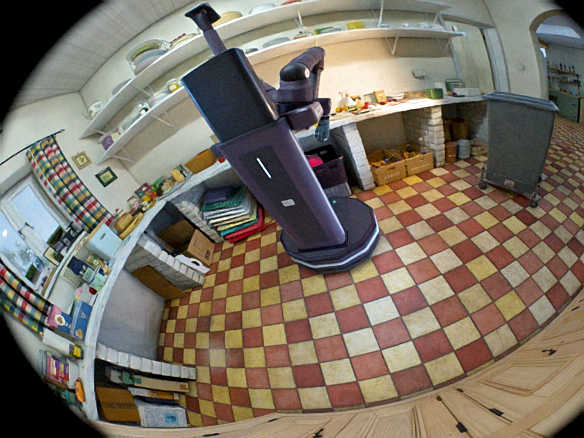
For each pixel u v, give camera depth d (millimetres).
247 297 1184
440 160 1615
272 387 636
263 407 524
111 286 573
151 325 1023
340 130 1402
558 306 433
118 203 1220
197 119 1342
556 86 1457
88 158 835
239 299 1187
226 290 1285
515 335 479
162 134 1315
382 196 1597
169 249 1641
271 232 1678
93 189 918
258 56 929
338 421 341
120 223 970
